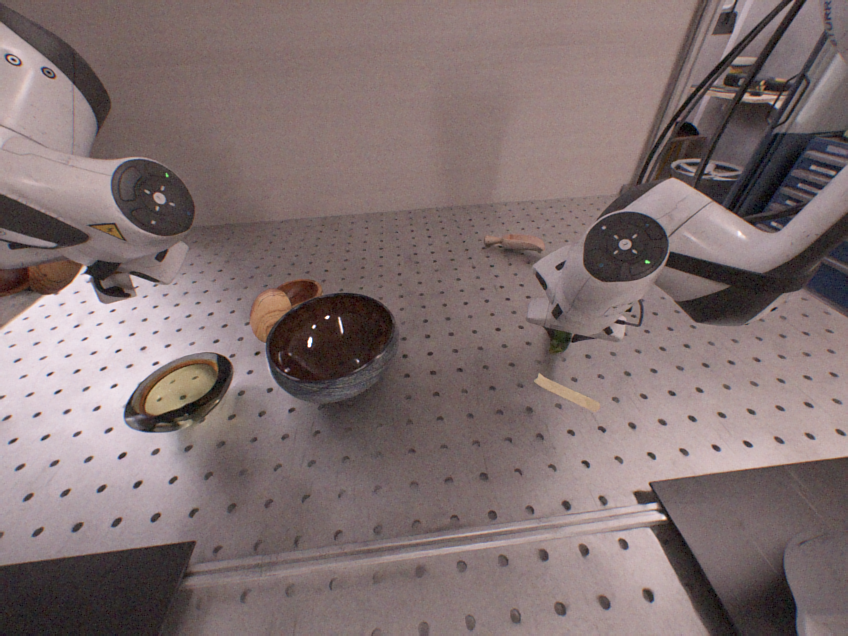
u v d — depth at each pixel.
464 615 0.359
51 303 0.835
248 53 0.871
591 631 0.346
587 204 1.179
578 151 1.127
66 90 0.277
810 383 0.570
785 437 0.498
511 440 0.514
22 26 0.254
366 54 0.897
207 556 0.409
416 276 0.868
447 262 0.915
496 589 0.375
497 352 0.652
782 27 0.260
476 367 0.624
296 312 0.615
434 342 0.679
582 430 0.519
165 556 0.389
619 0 0.878
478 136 1.063
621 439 0.505
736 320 0.319
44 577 0.378
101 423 0.561
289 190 1.112
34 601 0.361
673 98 1.015
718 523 0.394
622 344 0.656
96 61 0.850
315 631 0.354
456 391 0.584
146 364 0.662
